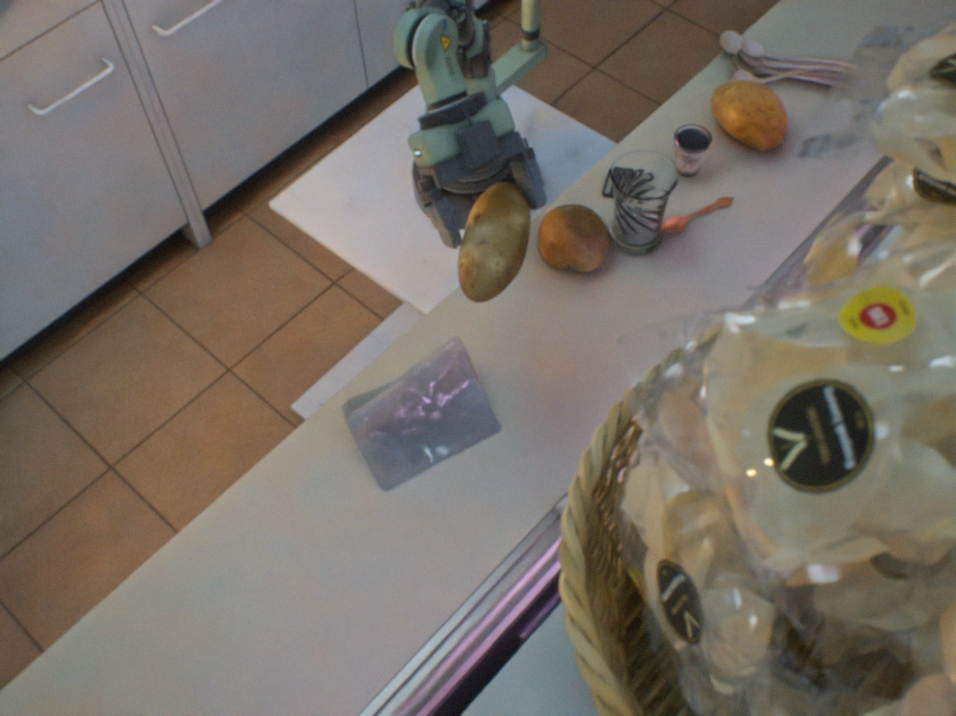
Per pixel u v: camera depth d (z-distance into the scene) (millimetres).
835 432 367
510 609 1081
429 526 1124
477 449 1174
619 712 516
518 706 653
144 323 2308
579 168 1660
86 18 1838
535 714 650
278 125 2383
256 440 2132
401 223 1608
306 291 2342
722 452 399
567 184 1642
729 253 1319
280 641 1059
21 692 1039
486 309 1283
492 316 1277
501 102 984
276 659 1048
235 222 2468
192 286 2362
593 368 1230
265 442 2128
